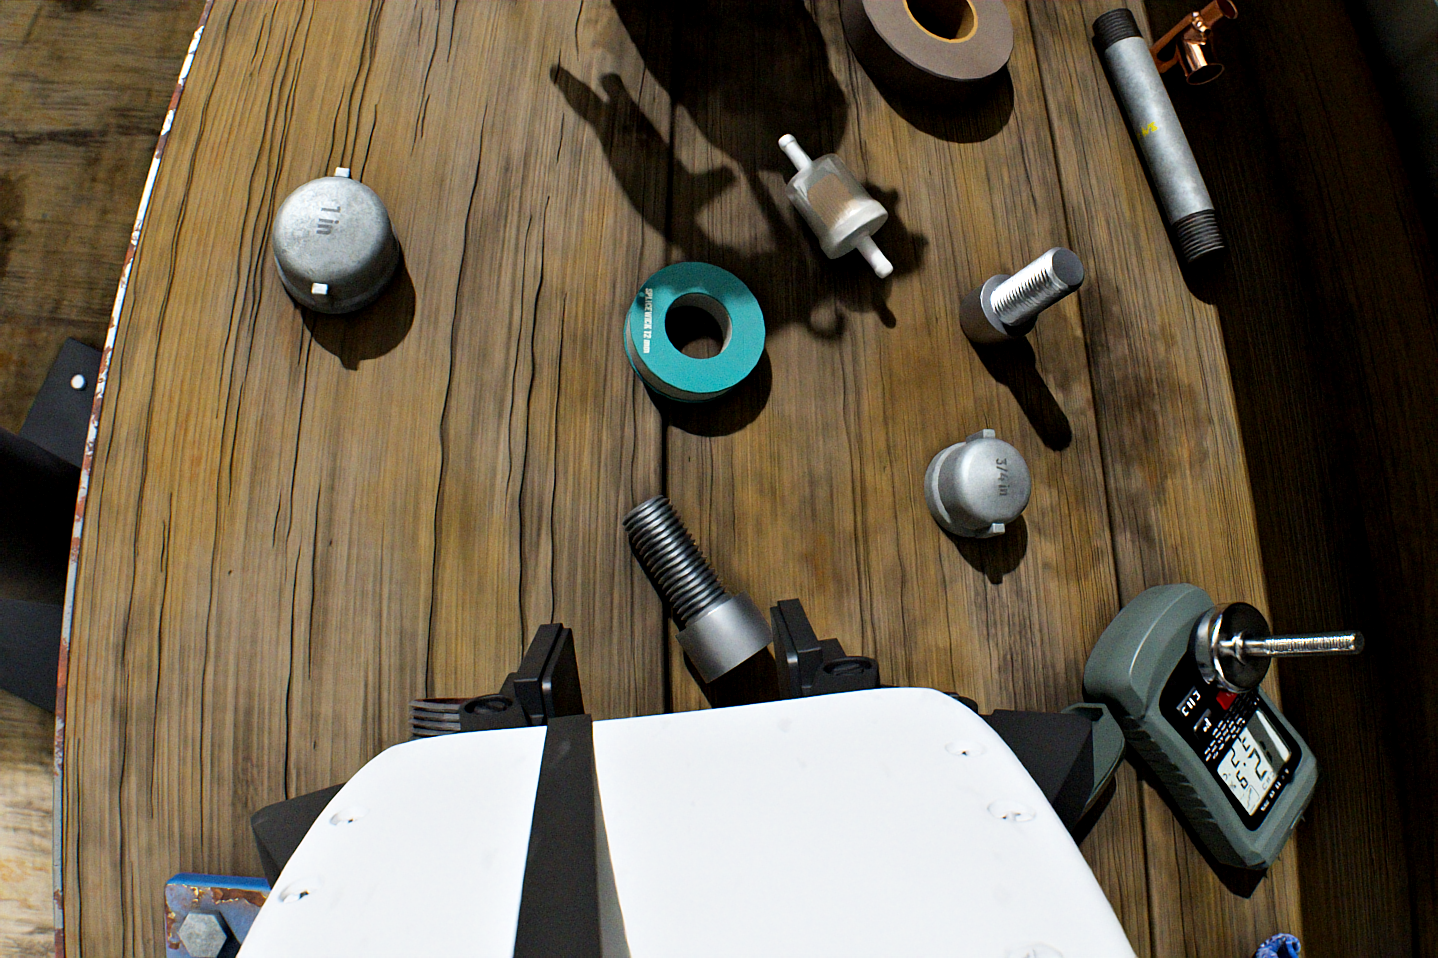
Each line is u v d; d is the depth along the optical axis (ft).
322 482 0.901
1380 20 1.732
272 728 0.778
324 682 0.822
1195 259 1.558
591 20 1.282
